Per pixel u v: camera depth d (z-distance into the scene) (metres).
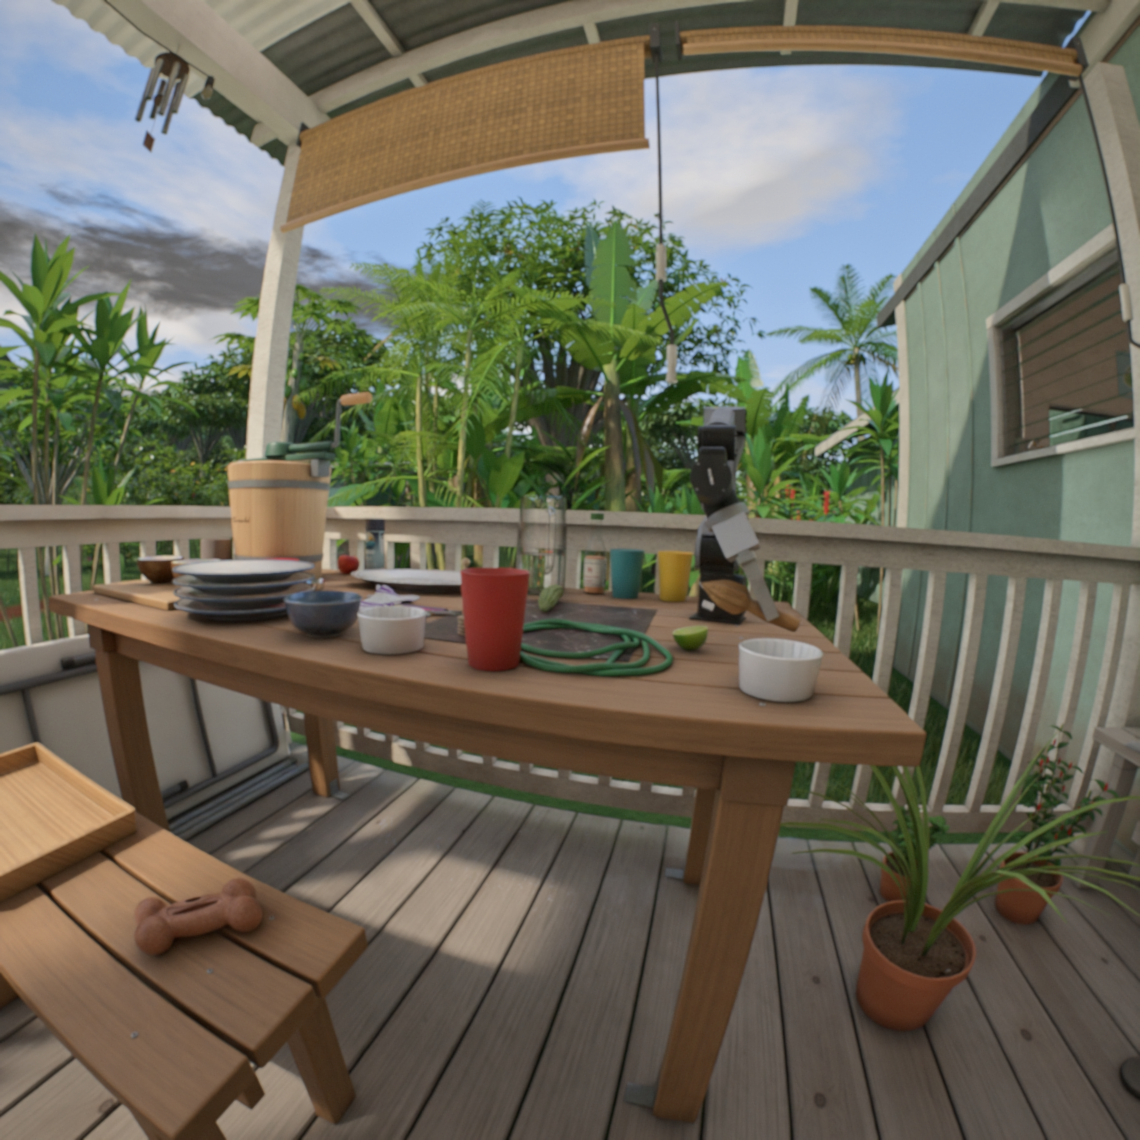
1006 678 1.046
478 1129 0.508
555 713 0.459
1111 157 0.792
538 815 1.464
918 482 2.920
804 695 0.458
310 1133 0.456
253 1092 0.394
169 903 0.441
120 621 0.667
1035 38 0.956
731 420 0.814
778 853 1.244
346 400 1.109
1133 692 0.906
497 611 0.530
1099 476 1.248
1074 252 1.203
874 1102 0.504
